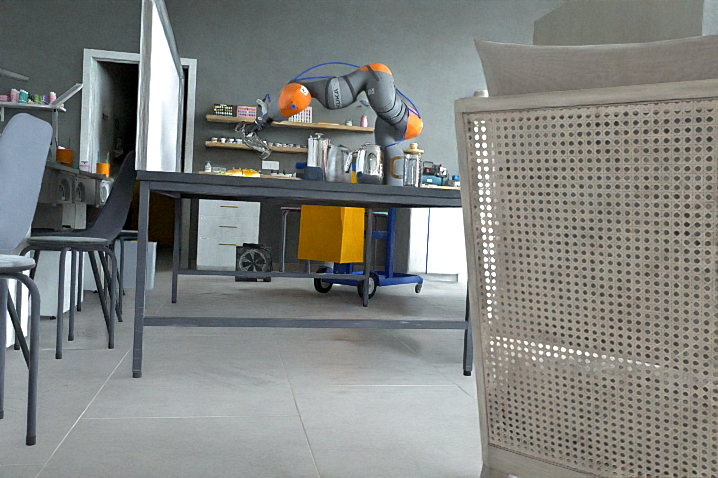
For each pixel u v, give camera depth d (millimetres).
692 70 863
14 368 2309
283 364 2573
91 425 1757
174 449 1613
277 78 6591
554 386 1051
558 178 951
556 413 1062
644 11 3871
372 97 2846
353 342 3092
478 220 1057
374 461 1600
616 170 923
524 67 1008
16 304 2584
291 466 1542
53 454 1546
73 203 3573
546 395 1064
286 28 6591
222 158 6509
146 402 1987
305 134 6670
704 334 889
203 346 2835
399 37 6834
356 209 4622
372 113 6805
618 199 908
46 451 1559
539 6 7143
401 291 5350
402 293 5211
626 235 914
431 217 6352
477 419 1982
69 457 1530
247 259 5469
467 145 1033
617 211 936
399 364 2675
